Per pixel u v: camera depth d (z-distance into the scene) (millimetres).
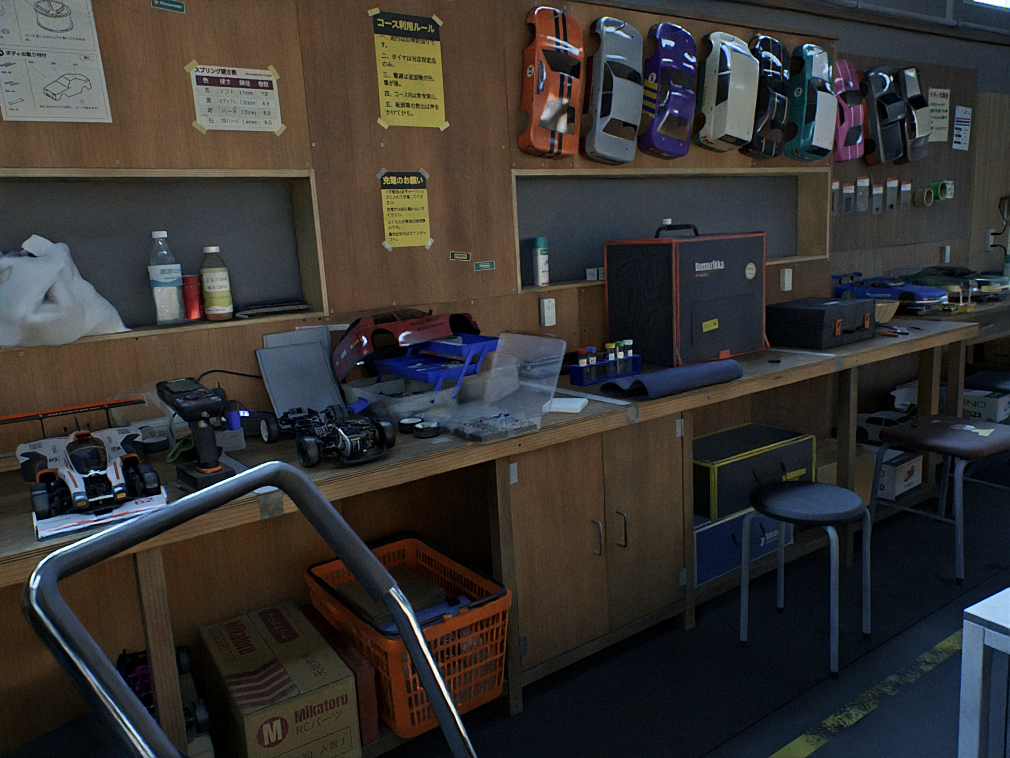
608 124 2500
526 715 1979
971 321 3412
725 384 2194
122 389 1863
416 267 2279
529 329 2548
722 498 2441
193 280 1997
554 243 2746
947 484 3004
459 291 2374
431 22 2213
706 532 2398
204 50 1879
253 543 2094
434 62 2232
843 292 3681
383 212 2194
